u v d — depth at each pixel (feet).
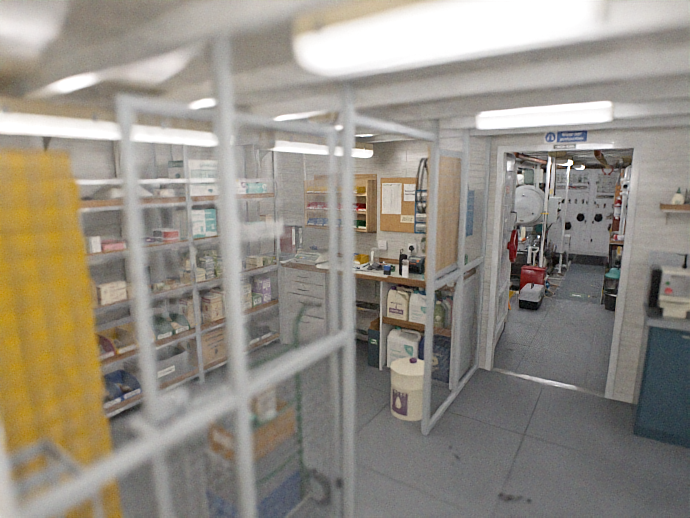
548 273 28.934
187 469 7.887
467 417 9.619
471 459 8.136
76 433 4.514
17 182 3.851
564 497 7.062
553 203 19.050
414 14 2.694
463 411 9.872
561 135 10.044
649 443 8.456
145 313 3.618
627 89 5.499
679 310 8.346
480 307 11.764
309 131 5.156
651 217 9.267
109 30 3.490
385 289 11.794
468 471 7.793
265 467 6.211
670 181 8.963
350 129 5.355
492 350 11.946
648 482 7.334
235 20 2.723
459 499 7.092
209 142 7.373
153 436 3.441
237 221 3.913
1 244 3.790
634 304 9.713
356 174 13.524
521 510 6.807
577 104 5.809
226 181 3.761
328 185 5.648
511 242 12.678
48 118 5.176
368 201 12.839
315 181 14.517
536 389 10.851
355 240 14.003
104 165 10.056
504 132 9.522
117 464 3.132
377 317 12.959
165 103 3.568
